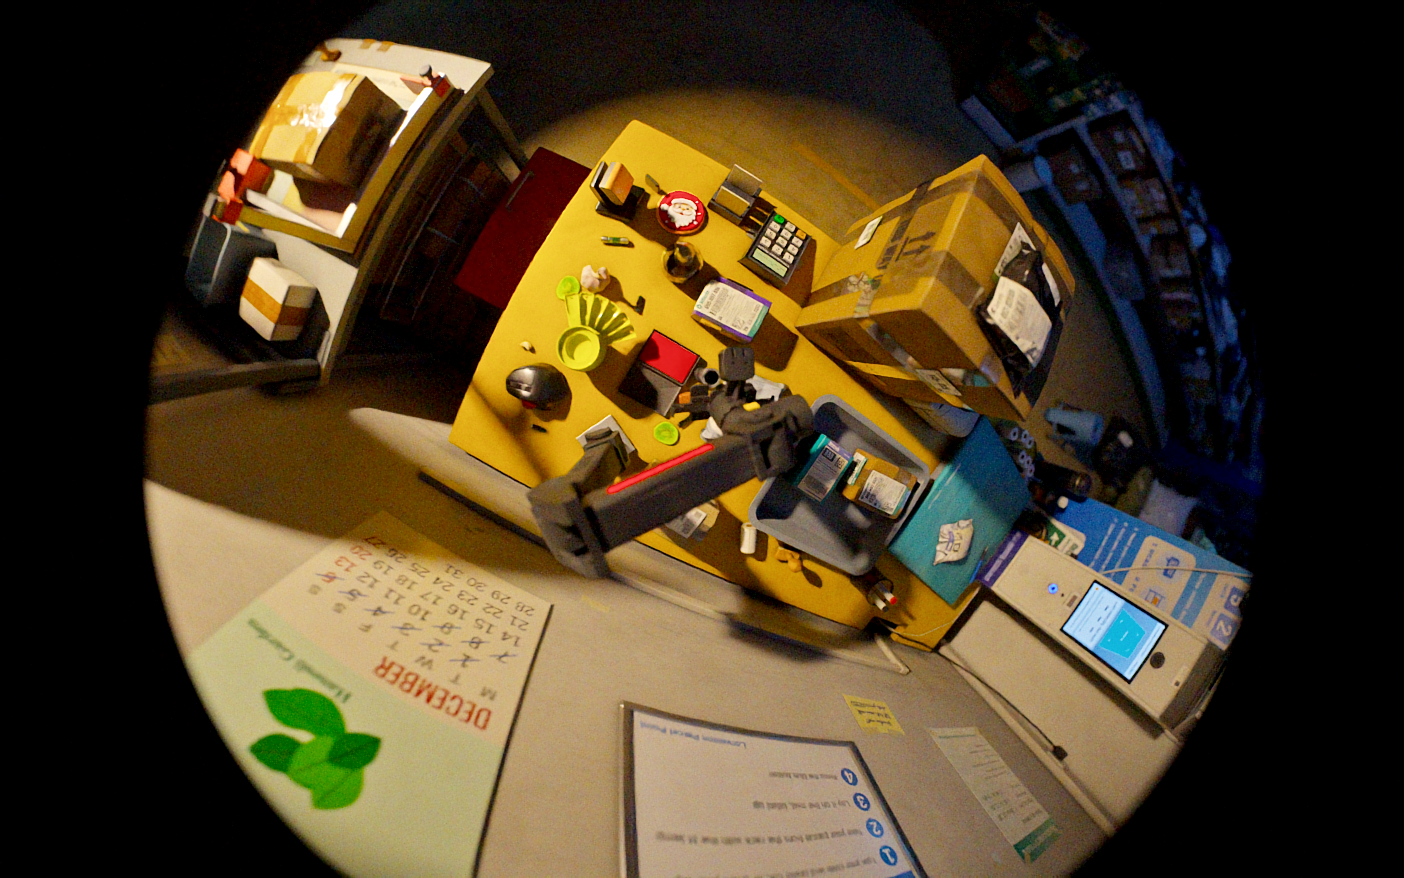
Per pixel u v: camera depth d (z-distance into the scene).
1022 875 0.231
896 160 1.352
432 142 0.452
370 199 0.424
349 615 0.269
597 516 0.337
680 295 0.713
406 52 0.352
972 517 0.910
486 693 0.309
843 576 0.945
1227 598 0.297
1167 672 0.337
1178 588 0.449
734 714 0.485
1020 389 0.417
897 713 0.673
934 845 0.311
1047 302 0.342
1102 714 0.607
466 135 1.063
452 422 0.845
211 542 0.176
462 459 0.724
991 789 0.470
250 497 0.260
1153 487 1.891
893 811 0.376
